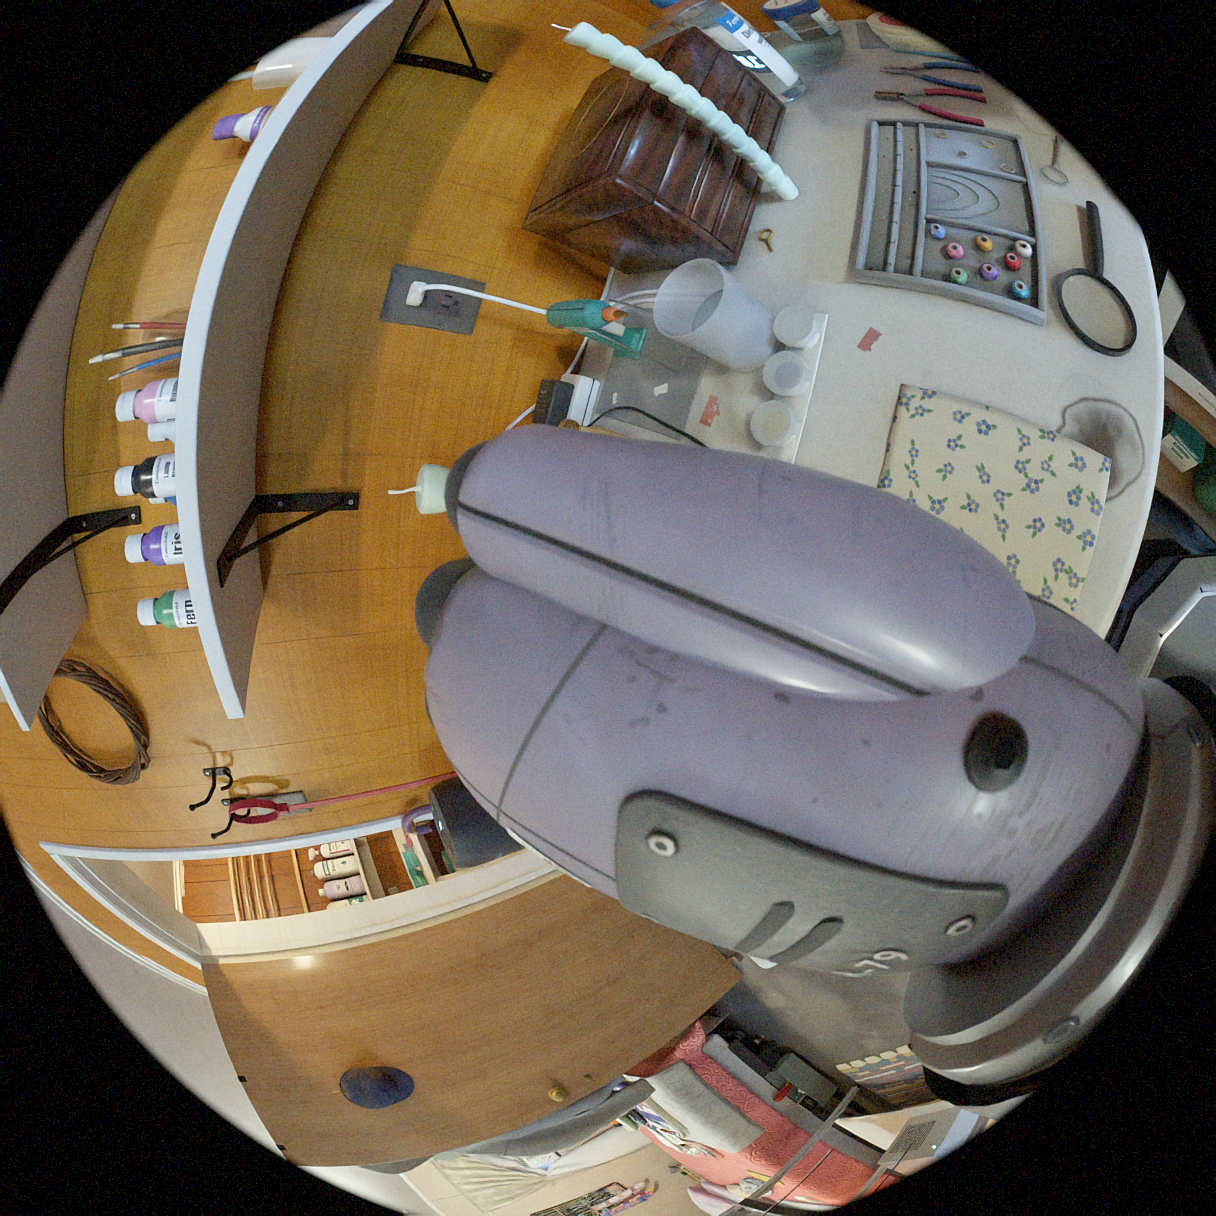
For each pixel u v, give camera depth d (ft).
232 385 0.583
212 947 1.667
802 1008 2.890
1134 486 0.247
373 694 1.780
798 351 0.818
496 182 0.902
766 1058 3.096
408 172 0.705
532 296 1.296
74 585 0.484
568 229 0.892
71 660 0.505
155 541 0.562
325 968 2.362
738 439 1.014
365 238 0.799
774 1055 2.973
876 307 0.635
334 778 1.831
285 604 1.300
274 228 0.430
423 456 1.414
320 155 0.400
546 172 0.773
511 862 4.856
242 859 3.606
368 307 0.969
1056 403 0.366
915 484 0.665
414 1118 1.056
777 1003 3.196
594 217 0.782
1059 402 0.359
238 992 1.367
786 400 0.873
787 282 0.796
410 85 0.391
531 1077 2.021
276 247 0.514
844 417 0.772
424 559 1.639
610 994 3.259
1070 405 0.338
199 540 0.528
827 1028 2.521
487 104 0.613
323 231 0.686
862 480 0.765
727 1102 2.032
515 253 1.145
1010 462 0.486
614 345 1.211
